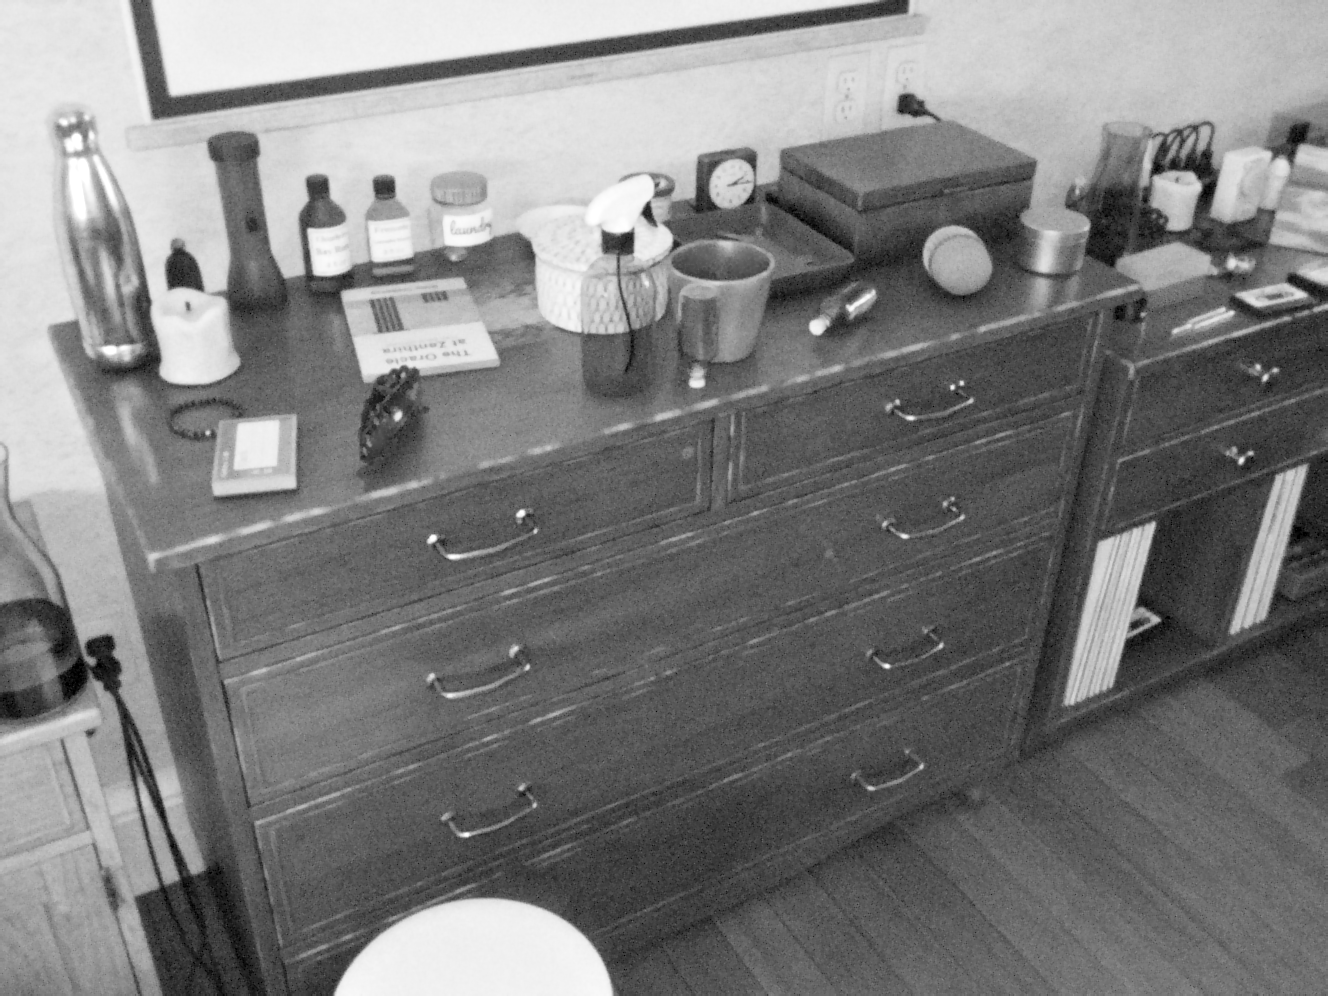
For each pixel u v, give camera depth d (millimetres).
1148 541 1992
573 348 1410
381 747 1352
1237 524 2119
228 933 1836
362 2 1451
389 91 1511
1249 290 1874
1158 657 2206
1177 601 2273
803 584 1558
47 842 1308
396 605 1275
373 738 1341
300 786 1324
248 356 1384
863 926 1863
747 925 1861
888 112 1901
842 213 1572
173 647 1323
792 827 1787
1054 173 2133
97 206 1261
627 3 1607
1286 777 2114
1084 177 2172
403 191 1597
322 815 1357
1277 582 2349
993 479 1641
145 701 1761
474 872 1514
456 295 1490
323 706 1290
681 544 1426
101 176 1259
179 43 1379
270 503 1161
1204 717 2226
